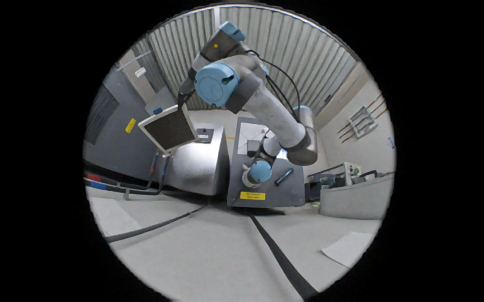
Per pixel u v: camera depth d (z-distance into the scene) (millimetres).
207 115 1991
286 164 585
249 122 699
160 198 530
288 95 1425
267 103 111
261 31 441
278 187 528
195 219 365
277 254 113
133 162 472
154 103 1044
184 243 157
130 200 234
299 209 719
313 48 436
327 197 399
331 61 451
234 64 77
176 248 124
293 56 704
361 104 563
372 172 137
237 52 102
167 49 517
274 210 776
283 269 72
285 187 529
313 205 814
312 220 357
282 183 538
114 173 479
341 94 839
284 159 598
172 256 92
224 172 1136
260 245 203
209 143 706
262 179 339
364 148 685
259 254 157
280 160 594
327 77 747
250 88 91
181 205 548
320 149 1821
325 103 1289
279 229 322
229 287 53
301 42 425
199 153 672
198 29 367
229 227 346
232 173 550
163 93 1163
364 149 686
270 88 1375
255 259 136
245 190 517
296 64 806
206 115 1991
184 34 389
